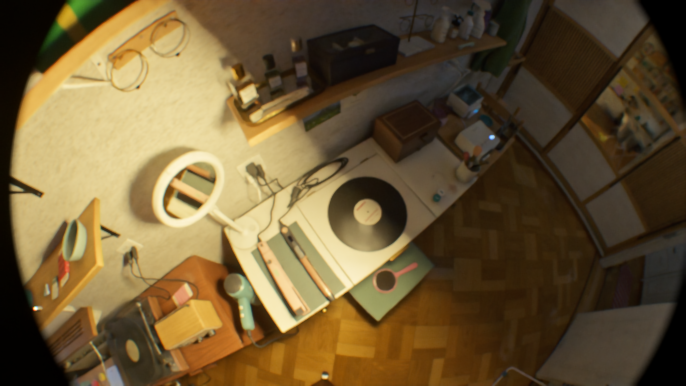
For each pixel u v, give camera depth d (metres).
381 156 0.943
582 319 1.036
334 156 0.991
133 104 0.270
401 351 1.198
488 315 1.288
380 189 0.870
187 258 0.791
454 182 0.902
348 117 0.829
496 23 0.748
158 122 0.350
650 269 1.042
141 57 0.220
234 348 0.600
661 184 0.563
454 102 1.048
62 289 0.164
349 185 0.873
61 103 0.122
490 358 1.125
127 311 0.562
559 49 1.066
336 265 0.740
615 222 1.157
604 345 0.577
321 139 0.833
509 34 0.728
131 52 0.191
